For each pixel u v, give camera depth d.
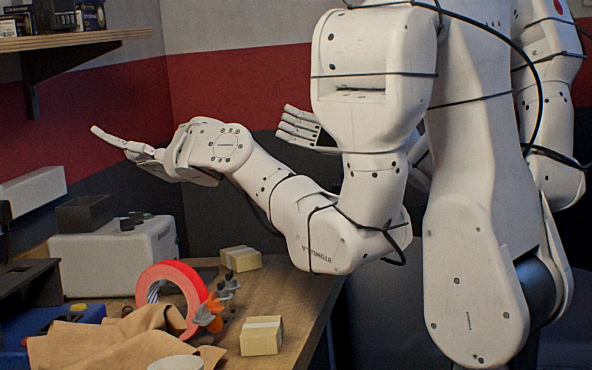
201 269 1.760
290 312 1.487
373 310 1.981
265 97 2.638
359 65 1.166
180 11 2.634
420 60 1.166
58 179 1.830
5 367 1.272
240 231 2.730
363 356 2.002
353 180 1.207
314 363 1.824
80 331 1.229
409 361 1.986
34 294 1.469
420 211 2.224
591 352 1.904
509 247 1.337
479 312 1.316
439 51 1.300
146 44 2.510
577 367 1.923
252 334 1.308
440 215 1.323
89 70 2.123
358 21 1.170
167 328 1.335
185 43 2.649
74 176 2.009
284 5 2.578
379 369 2.007
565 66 1.473
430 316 1.368
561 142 1.461
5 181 1.713
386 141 1.170
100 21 1.808
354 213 1.225
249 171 1.419
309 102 2.618
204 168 1.467
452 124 1.341
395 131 1.157
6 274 1.389
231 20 2.613
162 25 2.651
